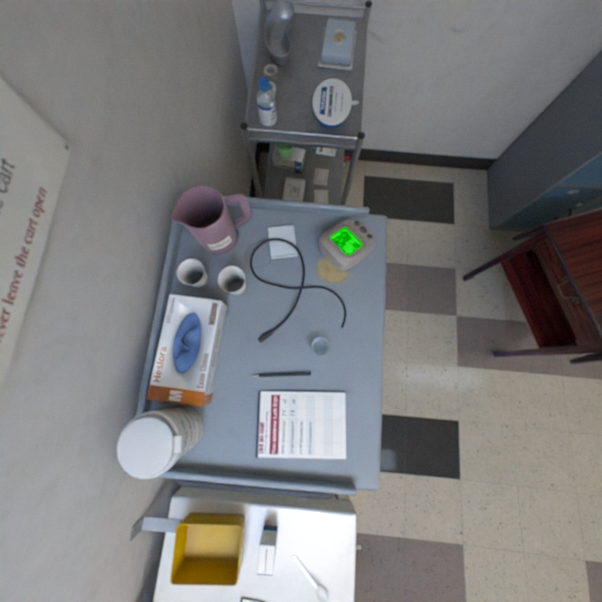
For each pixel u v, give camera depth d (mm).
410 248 1917
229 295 775
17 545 463
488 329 1812
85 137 518
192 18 893
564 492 1630
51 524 522
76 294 525
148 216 734
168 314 694
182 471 664
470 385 1742
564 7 1180
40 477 488
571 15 1202
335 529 837
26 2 408
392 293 1854
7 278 398
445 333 1805
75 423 550
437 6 1198
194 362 672
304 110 1098
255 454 688
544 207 1651
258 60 1142
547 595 1534
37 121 424
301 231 814
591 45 1298
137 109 657
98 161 552
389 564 1551
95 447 612
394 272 1883
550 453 1670
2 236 388
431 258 1904
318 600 803
